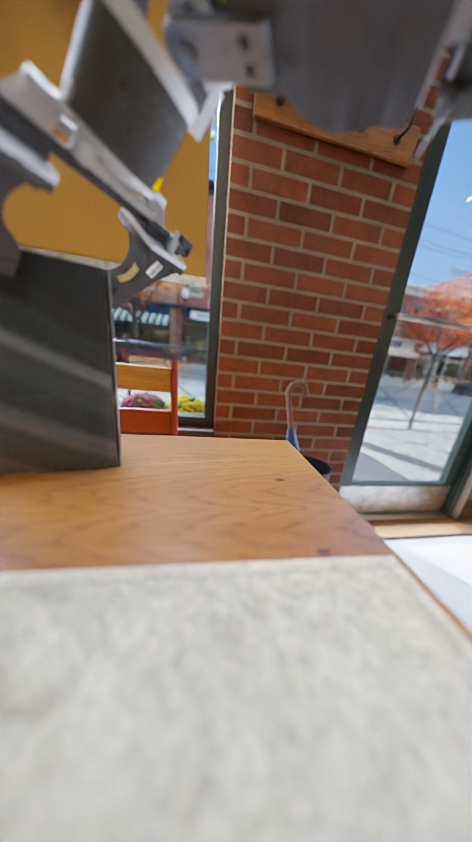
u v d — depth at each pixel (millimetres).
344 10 91
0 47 567
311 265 901
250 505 201
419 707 88
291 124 741
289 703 85
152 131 132
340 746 77
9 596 109
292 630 108
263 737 77
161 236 200
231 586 126
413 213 967
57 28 573
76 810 61
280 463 291
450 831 64
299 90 121
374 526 1398
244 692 87
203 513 185
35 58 582
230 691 86
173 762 70
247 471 261
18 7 553
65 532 152
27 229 682
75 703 79
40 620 102
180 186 710
